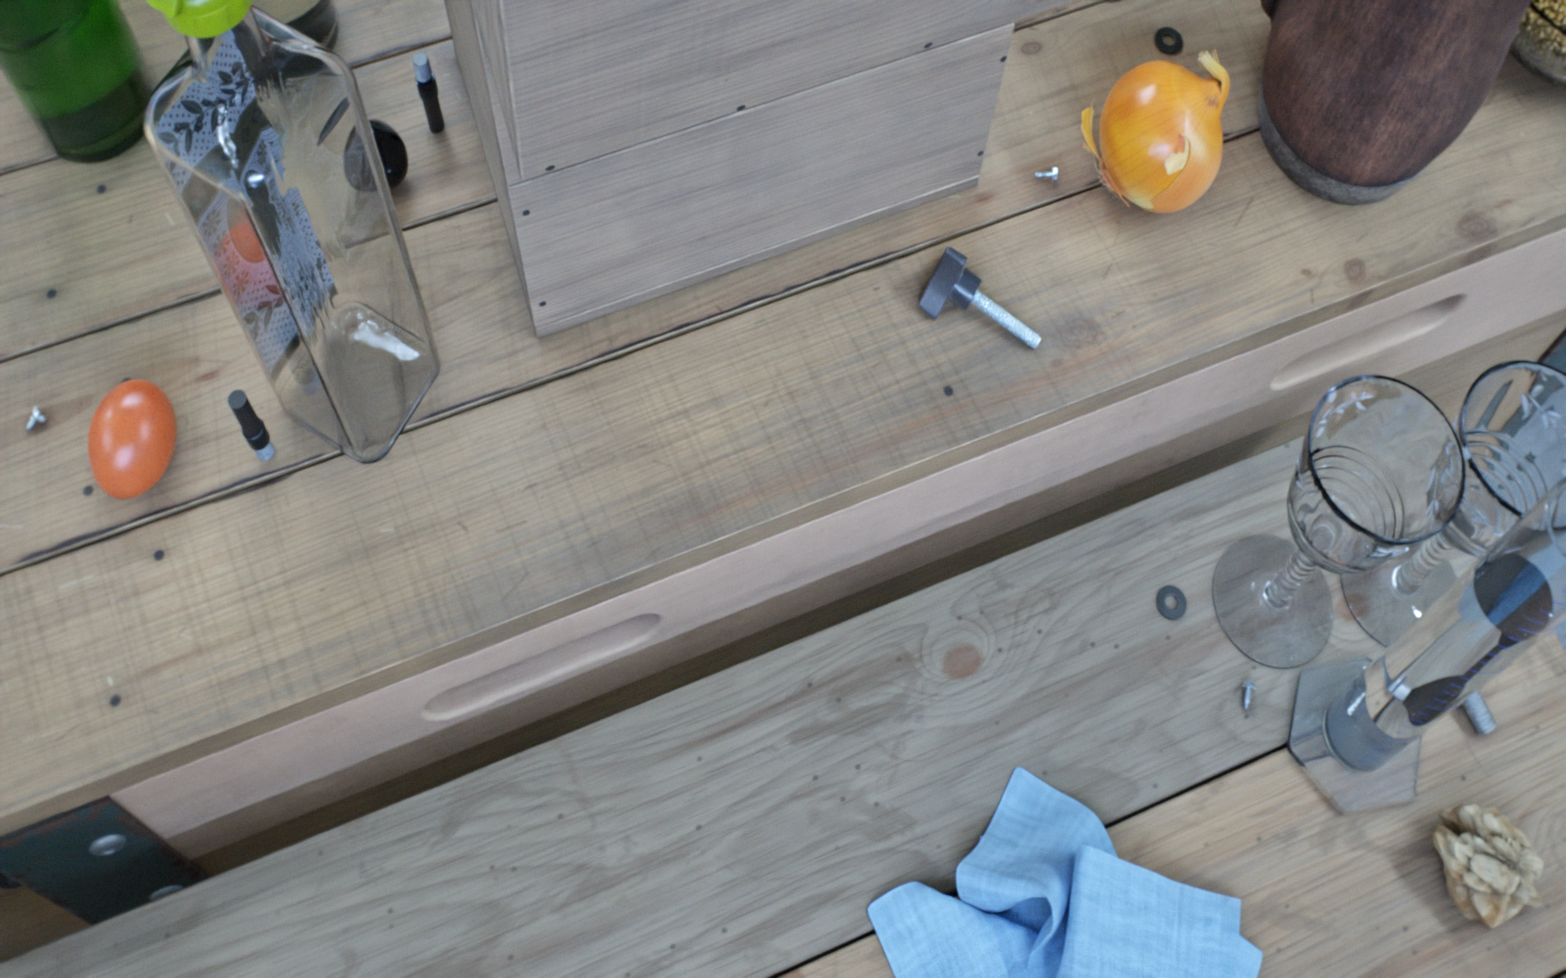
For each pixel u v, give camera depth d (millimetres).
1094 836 777
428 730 834
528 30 483
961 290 828
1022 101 907
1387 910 777
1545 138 911
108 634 747
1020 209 875
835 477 799
